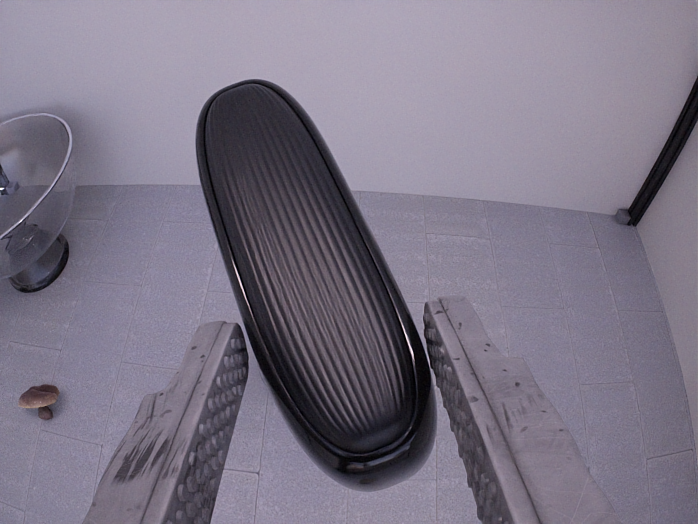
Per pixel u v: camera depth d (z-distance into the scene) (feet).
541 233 2.045
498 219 2.084
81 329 1.698
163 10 1.423
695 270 1.579
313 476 1.420
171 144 1.963
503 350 1.697
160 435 0.249
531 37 1.439
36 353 1.619
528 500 0.177
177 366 1.632
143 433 0.253
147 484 0.209
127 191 2.147
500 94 1.667
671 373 1.612
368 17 1.454
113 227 2.011
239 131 0.444
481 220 2.077
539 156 1.899
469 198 2.150
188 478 0.232
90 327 1.706
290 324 0.364
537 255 1.968
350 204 0.415
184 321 1.742
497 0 1.340
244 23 1.486
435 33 1.484
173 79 1.682
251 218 0.404
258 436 1.494
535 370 1.646
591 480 0.176
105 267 1.879
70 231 1.996
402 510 1.353
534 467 0.192
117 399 1.539
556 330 1.747
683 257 1.675
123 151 1.994
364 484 0.351
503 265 1.931
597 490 0.169
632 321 1.769
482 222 2.070
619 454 1.425
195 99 1.766
